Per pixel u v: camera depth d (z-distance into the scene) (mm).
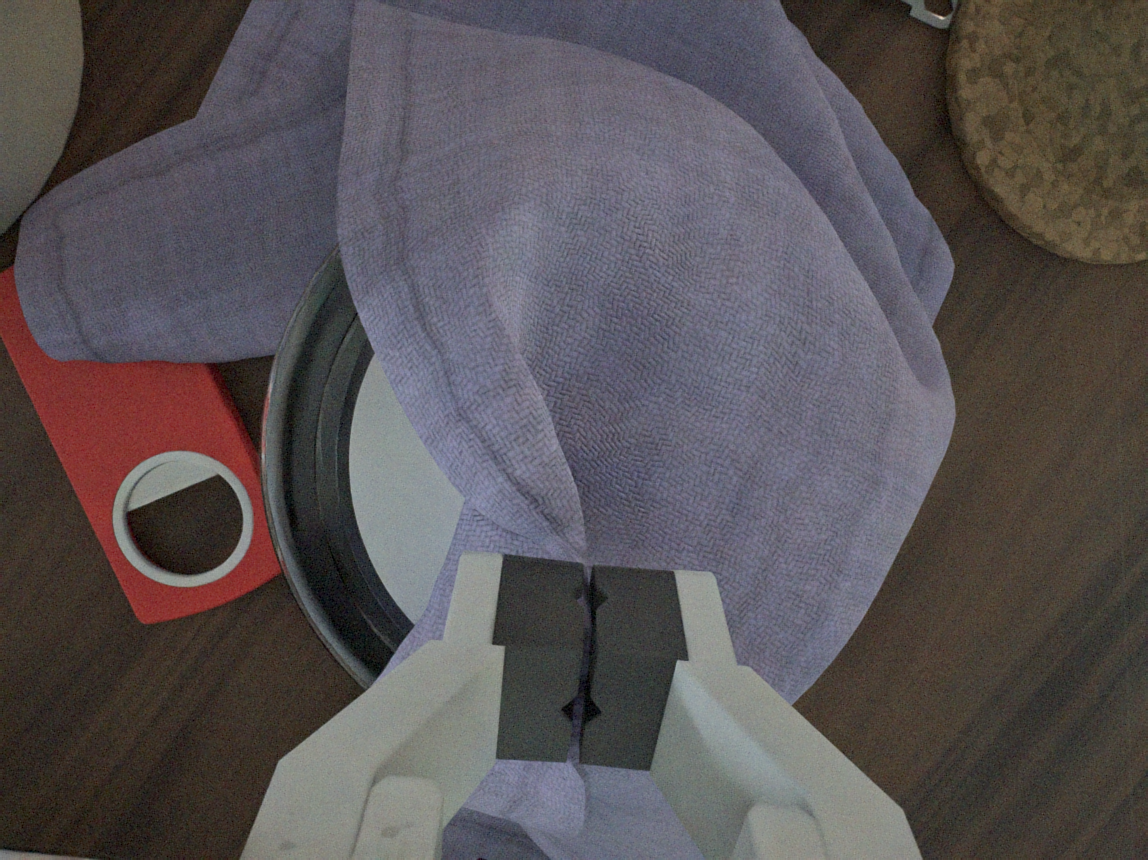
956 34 198
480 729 79
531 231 99
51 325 166
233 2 184
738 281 109
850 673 216
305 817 58
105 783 198
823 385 112
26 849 198
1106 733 226
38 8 160
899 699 218
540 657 79
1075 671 223
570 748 88
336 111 182
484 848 207
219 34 185
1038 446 215
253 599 198
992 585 218
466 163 104
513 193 98
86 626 194
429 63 130
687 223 107
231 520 195
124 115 184
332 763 62
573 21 182
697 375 110
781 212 112
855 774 67
